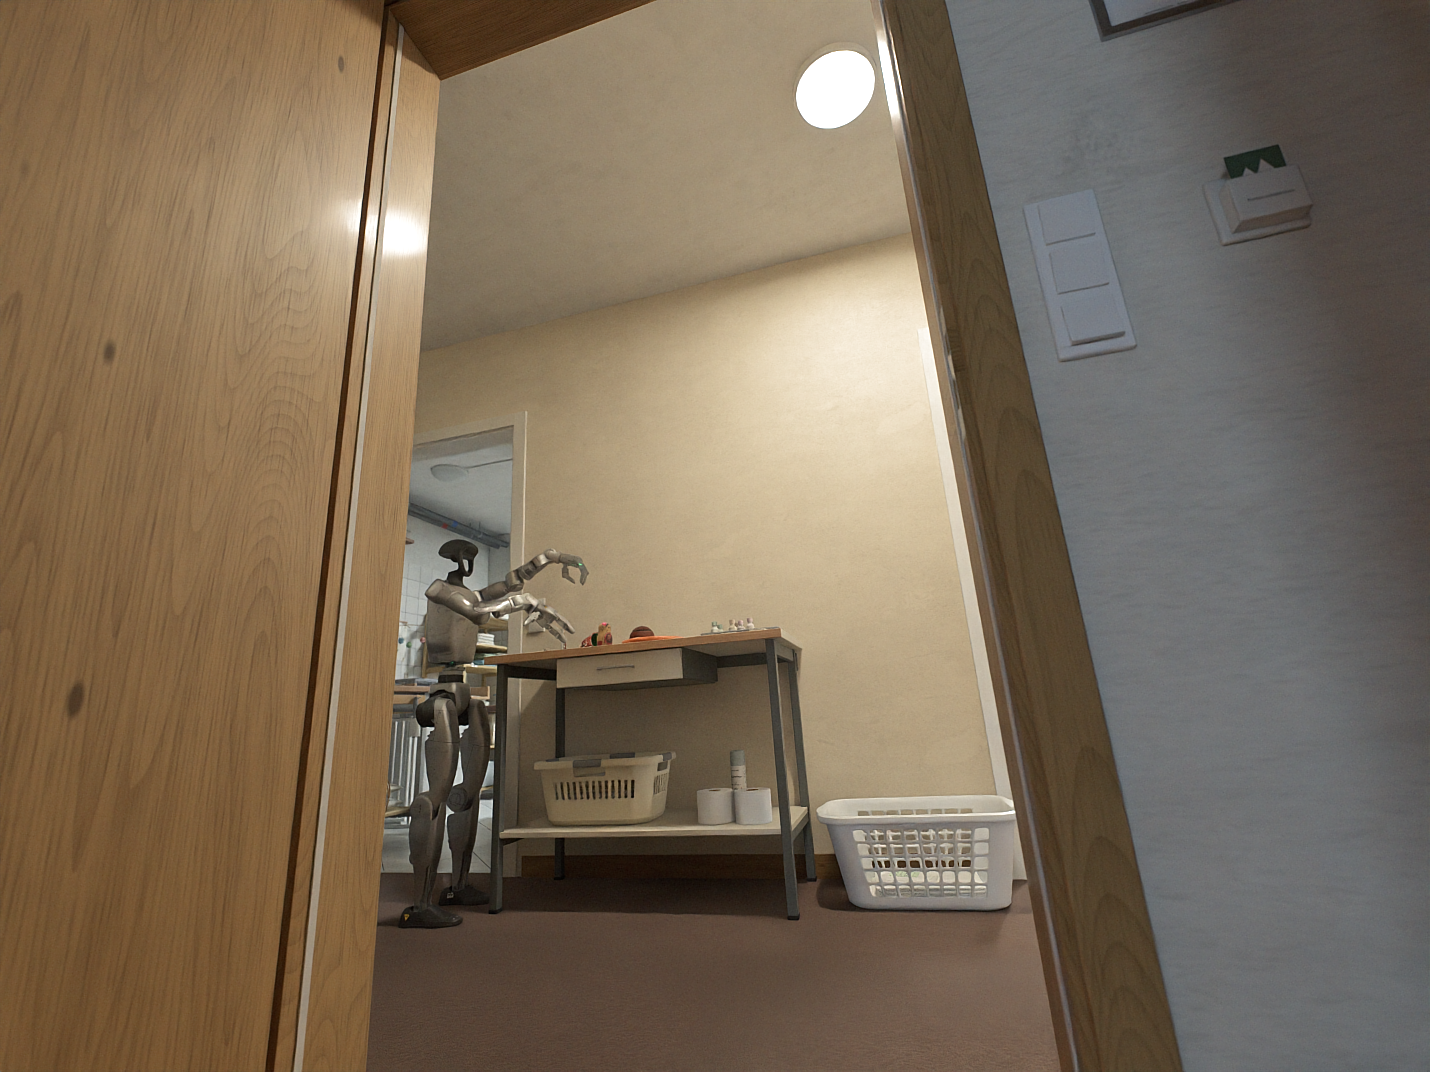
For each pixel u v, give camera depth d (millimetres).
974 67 868
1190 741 612
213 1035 703
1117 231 756
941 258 812
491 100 2086
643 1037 1198
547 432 3068
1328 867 561
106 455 671
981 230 791
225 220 841
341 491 1014
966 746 2224
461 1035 1252
